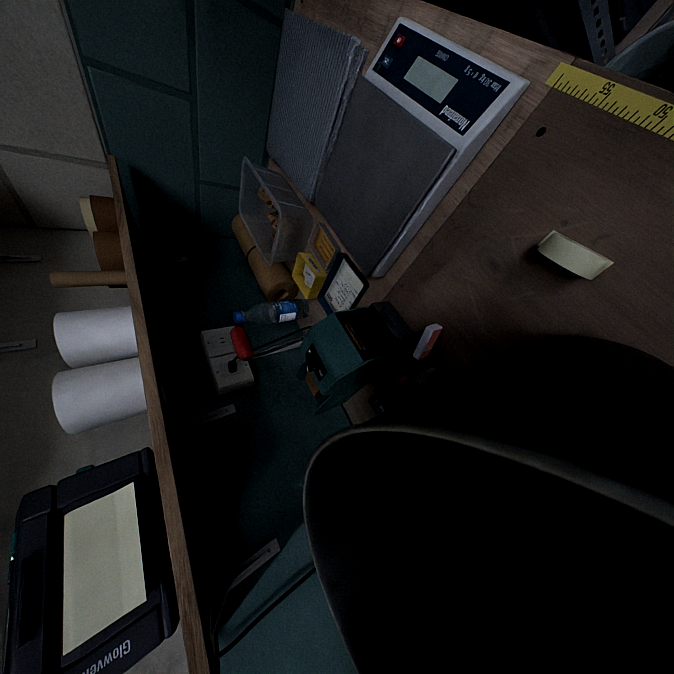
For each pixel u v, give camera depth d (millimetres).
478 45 275
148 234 774
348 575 195
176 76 536
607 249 226
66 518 227
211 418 526
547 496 218
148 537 238
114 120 546
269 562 429
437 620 179
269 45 566
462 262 334
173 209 752
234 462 498
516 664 153
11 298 514
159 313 628
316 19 470
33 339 483
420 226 362
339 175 427
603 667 139
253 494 479
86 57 465
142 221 738
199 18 489
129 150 598
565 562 195
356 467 207
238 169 747
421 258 383
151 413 294
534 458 53
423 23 317
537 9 436
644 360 163
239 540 431
